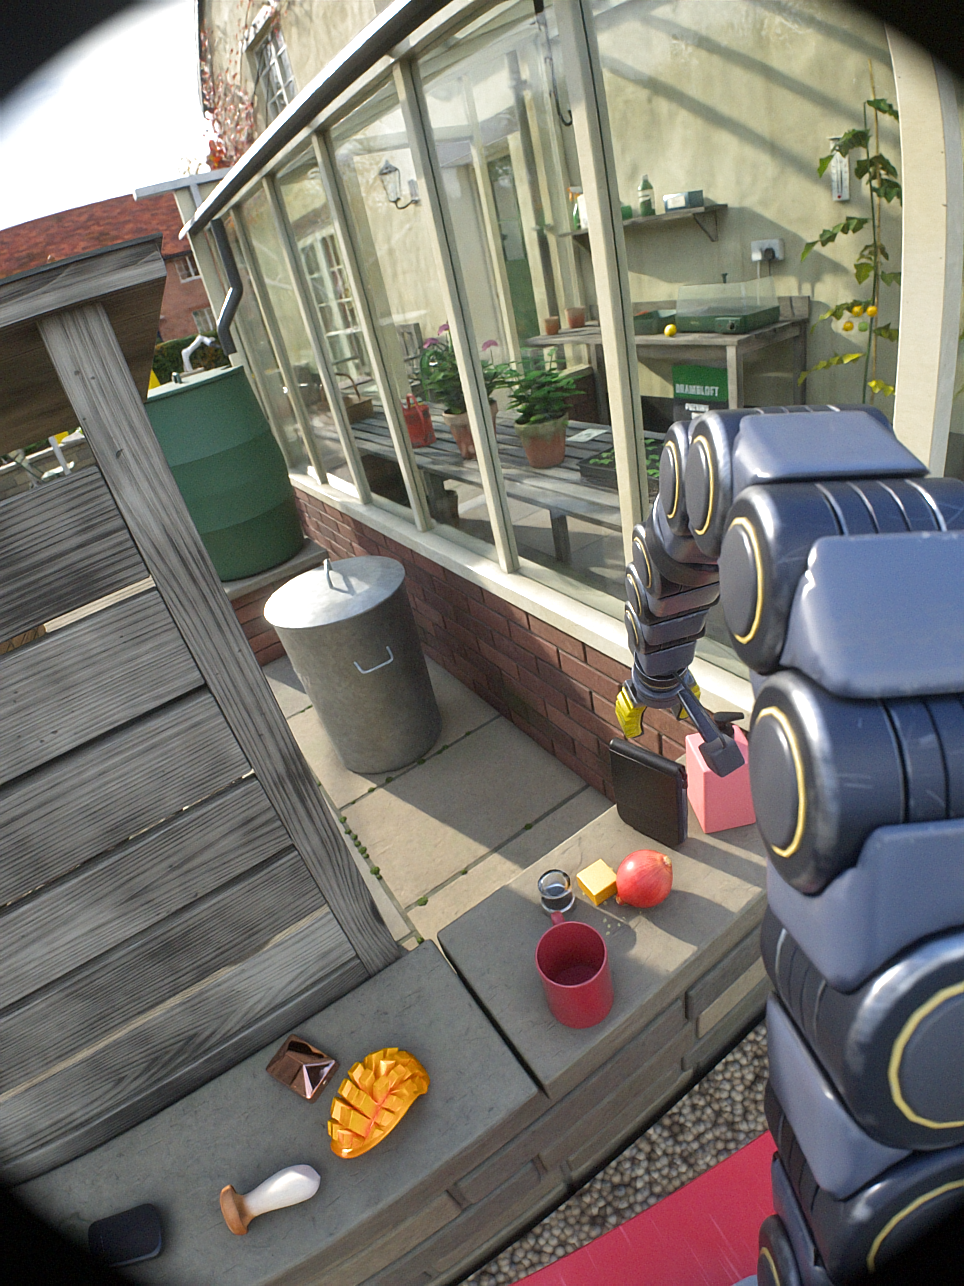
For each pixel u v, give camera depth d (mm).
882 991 122
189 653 552
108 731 570
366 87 1214
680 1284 410
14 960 549
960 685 131
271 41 5284
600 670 1440
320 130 1476
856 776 126
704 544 219
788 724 144
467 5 879
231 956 691
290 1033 765
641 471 1131
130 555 497
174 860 612
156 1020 664
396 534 2150
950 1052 116
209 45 6511
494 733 2045
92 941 590
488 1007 752
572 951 752
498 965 795
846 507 153
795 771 138
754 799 163
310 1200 596
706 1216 449
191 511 2333
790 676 148
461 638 2105
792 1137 160
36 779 516
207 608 547
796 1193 155
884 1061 120
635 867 795
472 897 1543
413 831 1762
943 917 123
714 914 792
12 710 484
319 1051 725
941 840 123
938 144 511
